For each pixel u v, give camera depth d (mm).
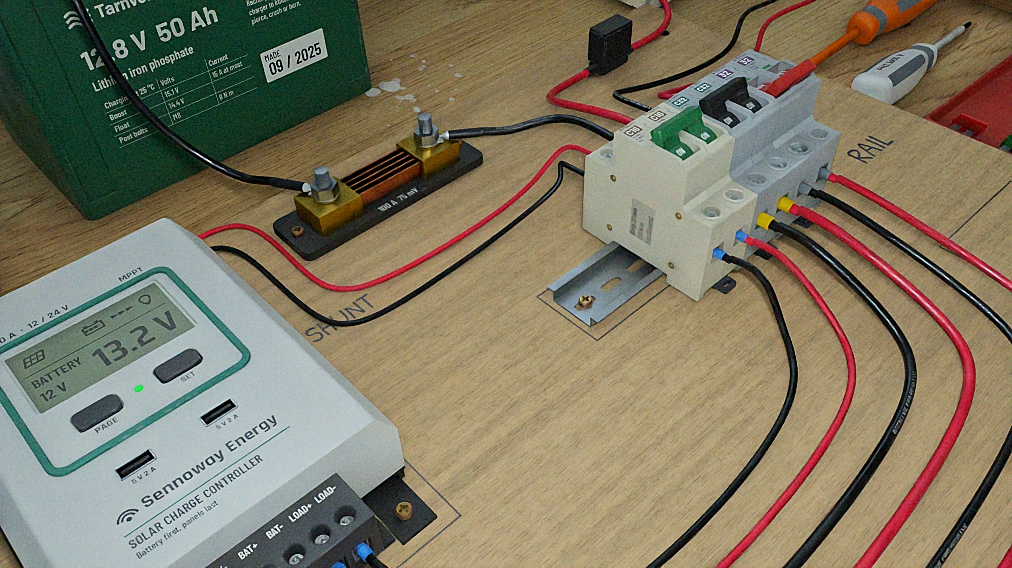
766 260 456
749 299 436
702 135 408
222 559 304
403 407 394
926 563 333
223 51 550
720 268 429
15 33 464
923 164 510
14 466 318
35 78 482
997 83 625
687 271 426
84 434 327
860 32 665
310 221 473
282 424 327
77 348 360
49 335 366
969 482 358
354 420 327
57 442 325
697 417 385
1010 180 496
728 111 421
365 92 649
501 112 563
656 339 418
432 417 389
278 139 609
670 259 431
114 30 497
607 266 454
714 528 346
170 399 338
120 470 317
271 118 602
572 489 360
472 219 487
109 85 511
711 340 417
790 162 431
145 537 295
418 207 496
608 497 357
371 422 327
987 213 477
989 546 338
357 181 490
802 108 442
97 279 388
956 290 413
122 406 337
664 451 373
